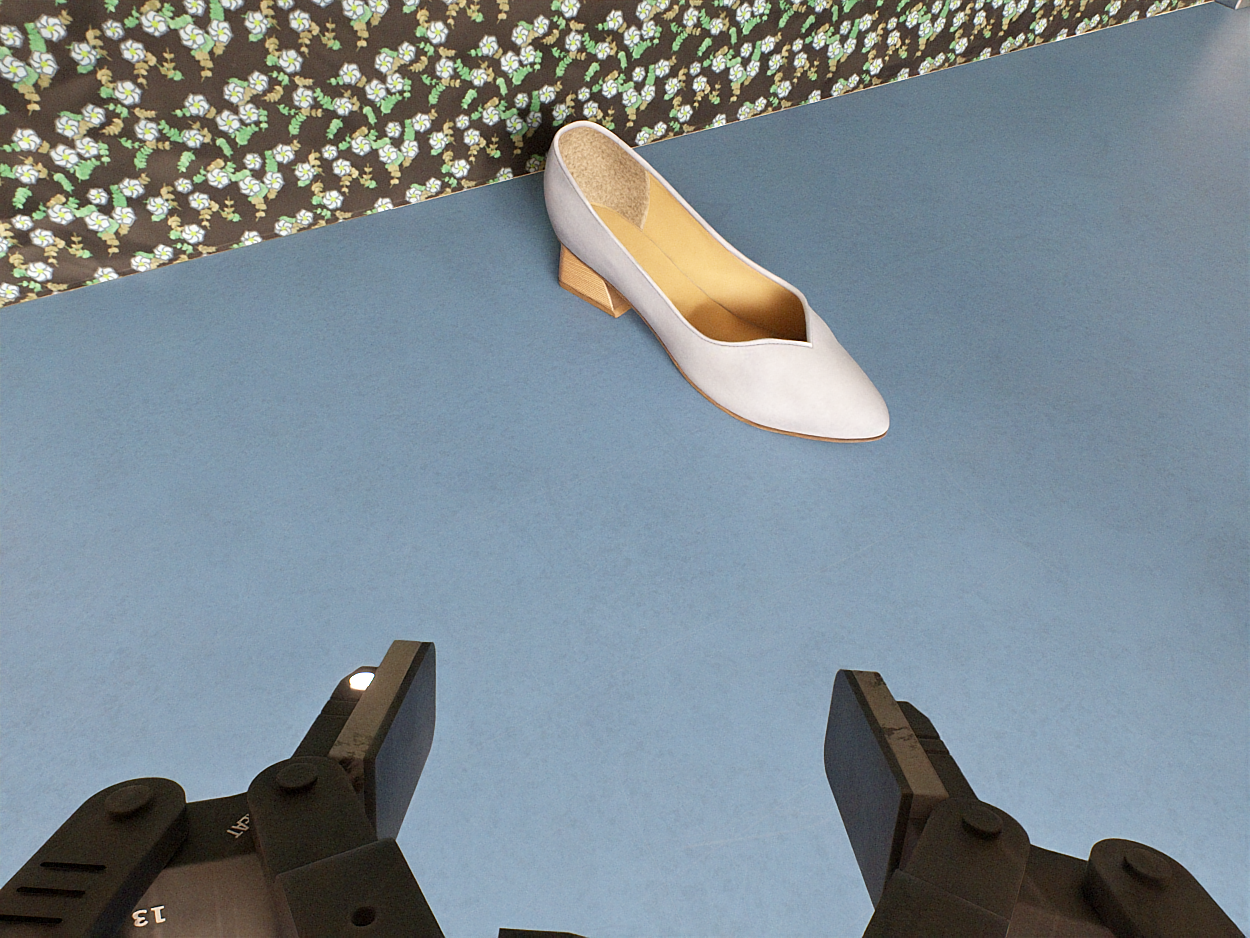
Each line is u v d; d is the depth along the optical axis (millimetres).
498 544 407
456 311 525
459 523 415
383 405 470
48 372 490
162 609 384
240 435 456
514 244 572
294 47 503
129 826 97
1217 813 321
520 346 503
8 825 321
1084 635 372
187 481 434
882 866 121
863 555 401
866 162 641
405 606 384
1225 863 309
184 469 440
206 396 476
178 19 467
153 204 529
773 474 435
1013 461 440
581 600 386
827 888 305
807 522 414
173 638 374
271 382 483
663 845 315
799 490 428
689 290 505
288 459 444
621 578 393
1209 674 359
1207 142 657
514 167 624
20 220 502
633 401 471
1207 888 304
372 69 531
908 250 565
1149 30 797
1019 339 504
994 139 662
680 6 594
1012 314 519
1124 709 349
